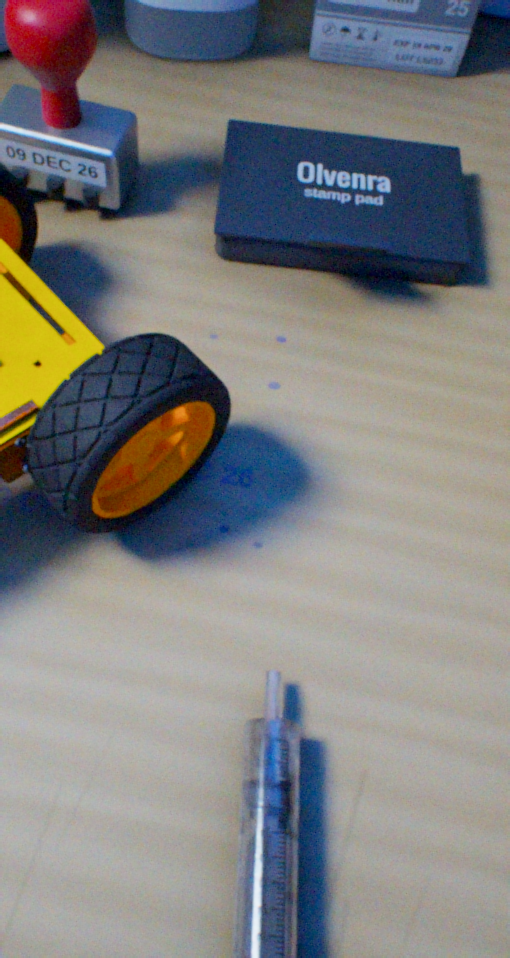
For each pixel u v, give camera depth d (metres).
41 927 0.213
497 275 0.350
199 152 0.375
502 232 0.364
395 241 0.331
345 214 0.337
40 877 0.219
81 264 0.334
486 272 0.351
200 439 0.267
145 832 0.226
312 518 0.282
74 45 0.289
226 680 0.250
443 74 0.420
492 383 0.319
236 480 0.287
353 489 0.289
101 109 0.333
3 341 0.251
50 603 0.258
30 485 0.279
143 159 0.370
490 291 0.345
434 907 0.223
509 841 0.233
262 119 0.391
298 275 0.341
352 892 0.223
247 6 0.390
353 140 0.362
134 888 0.219
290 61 0.417
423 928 0.220
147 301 0.326
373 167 0.353
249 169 0.346
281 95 0.402
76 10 0.285
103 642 0.253
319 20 0.400
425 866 0.228
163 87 0.398
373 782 0.238
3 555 0.265
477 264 0.353
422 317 0.334
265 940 0.199
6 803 0.227
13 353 0.249
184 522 0.277
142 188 0.360
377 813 0.234
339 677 0.254
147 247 0.342
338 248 0.320
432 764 0.242
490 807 0.237
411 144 0.364
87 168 0.328
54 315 0.258
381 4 0.391
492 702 0.254
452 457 0.300
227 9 0.386
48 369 0.247
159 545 0.272
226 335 0.321
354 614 0.265
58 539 0.270
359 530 0.281
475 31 0.446
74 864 0.221
